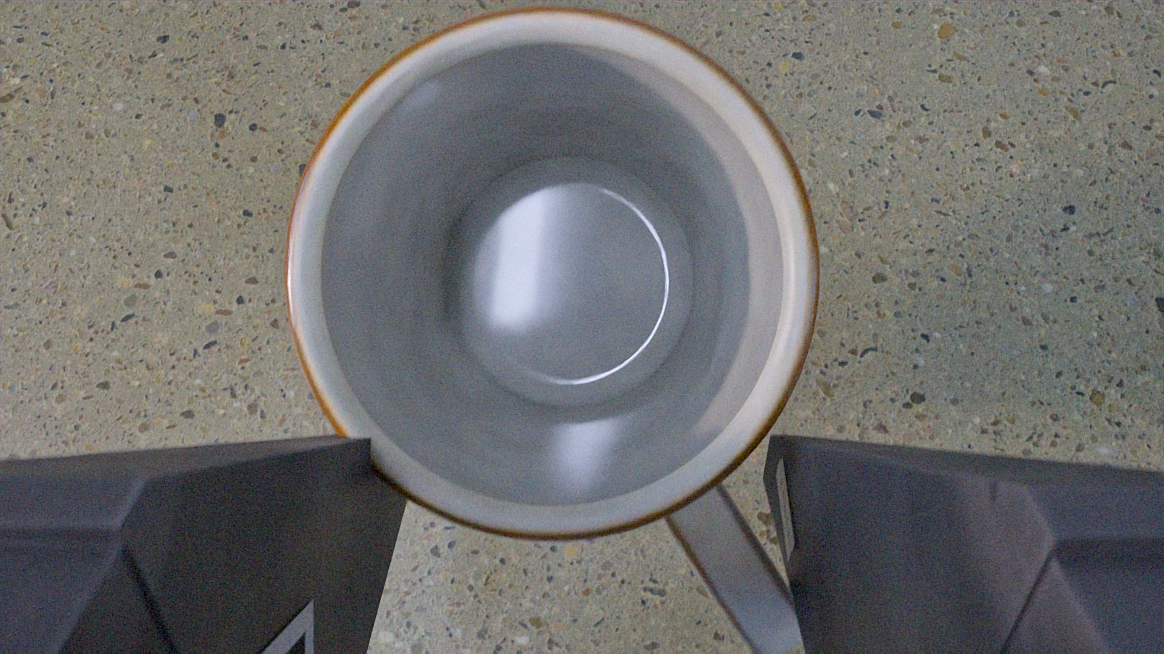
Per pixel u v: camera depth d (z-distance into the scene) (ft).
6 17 1.039
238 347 0.914
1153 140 0.976
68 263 0.944
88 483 0.199
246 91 1.005
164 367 0.908
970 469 0.252
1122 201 0.955
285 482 0.293
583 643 0.825
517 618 0.833
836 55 1.012
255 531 0.267
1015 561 0.206
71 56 1.022
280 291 0.932
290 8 1.038
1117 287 0.925
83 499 0.195
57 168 0.978
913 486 0.273
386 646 0.826
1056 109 0.989
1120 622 0.176
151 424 0.891
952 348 0.907
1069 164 0.968
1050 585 0.192
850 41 1.017
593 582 0.842
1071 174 0.965
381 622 0.832
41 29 1.033
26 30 1.033
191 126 0.992
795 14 1.028
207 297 0.931
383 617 0.834
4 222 0.959
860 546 0.326
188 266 0.941
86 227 0.956
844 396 0.893
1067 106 0.990
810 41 1.017
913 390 0.894
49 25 1.035
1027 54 1.010
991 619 0.218
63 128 0.993
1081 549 0.190
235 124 0.992
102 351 0.914
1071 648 0.183
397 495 0.467
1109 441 0.877
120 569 0.191
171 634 0.212
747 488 0.867
